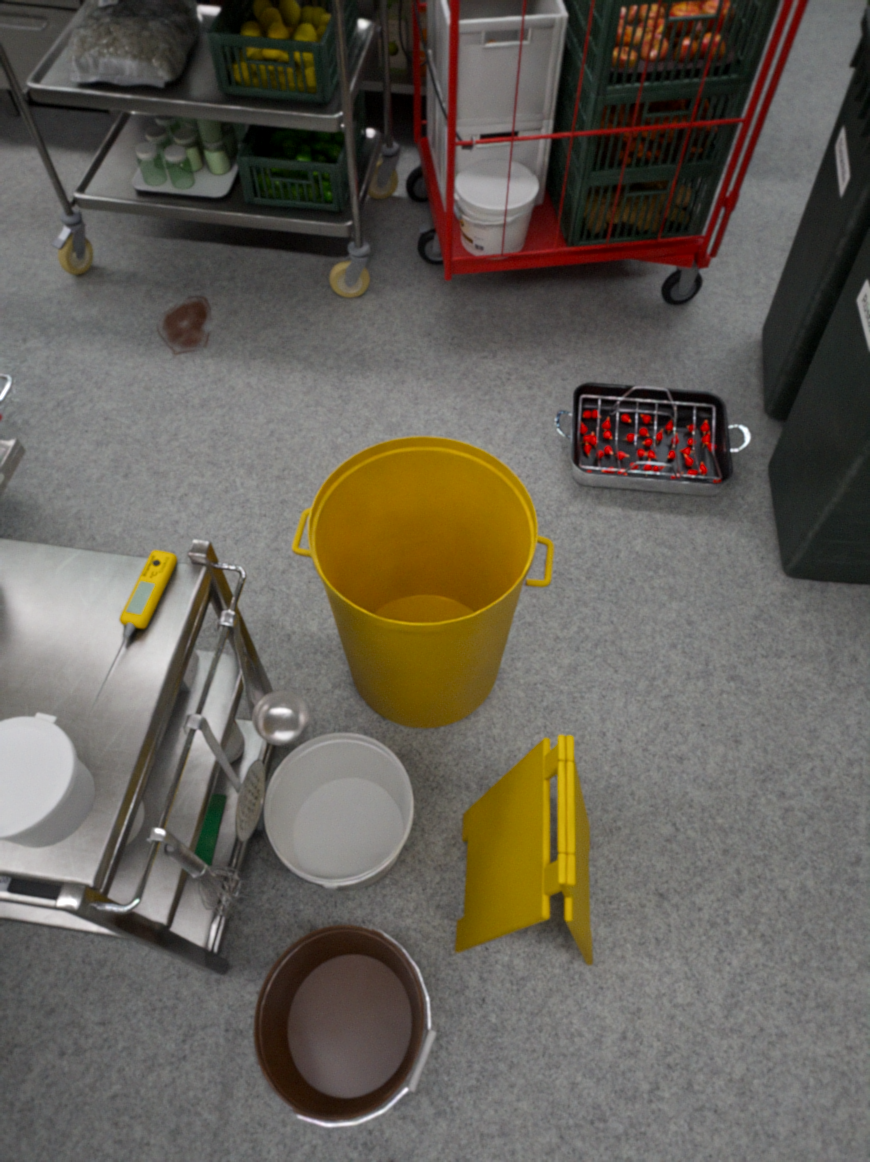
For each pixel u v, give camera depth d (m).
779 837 1.681
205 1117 1.427
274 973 1.372
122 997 1.523
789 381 2.129
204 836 1.557
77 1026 1.499
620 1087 1.453
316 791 1.722
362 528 1.665
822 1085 1.458
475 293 2.555
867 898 1.621
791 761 1.766
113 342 2.431
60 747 0.899
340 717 1.813
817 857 1.661
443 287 2.569
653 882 1.633
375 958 1.548
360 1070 1.461
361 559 1.740
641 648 1.906
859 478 1.624
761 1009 1.518
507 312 2.510
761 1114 1.434
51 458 2.197
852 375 1.623
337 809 1.703
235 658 1.403
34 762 0.892
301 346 2.427
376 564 1.800
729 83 1.975
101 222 2.726
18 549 1.160
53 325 2.466
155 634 1.090
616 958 1.560
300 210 2.405
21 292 2.542
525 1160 1.398
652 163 2.129
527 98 2.157
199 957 1.356
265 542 2.058
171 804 0.994
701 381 2.359
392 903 1.609
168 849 1.023
